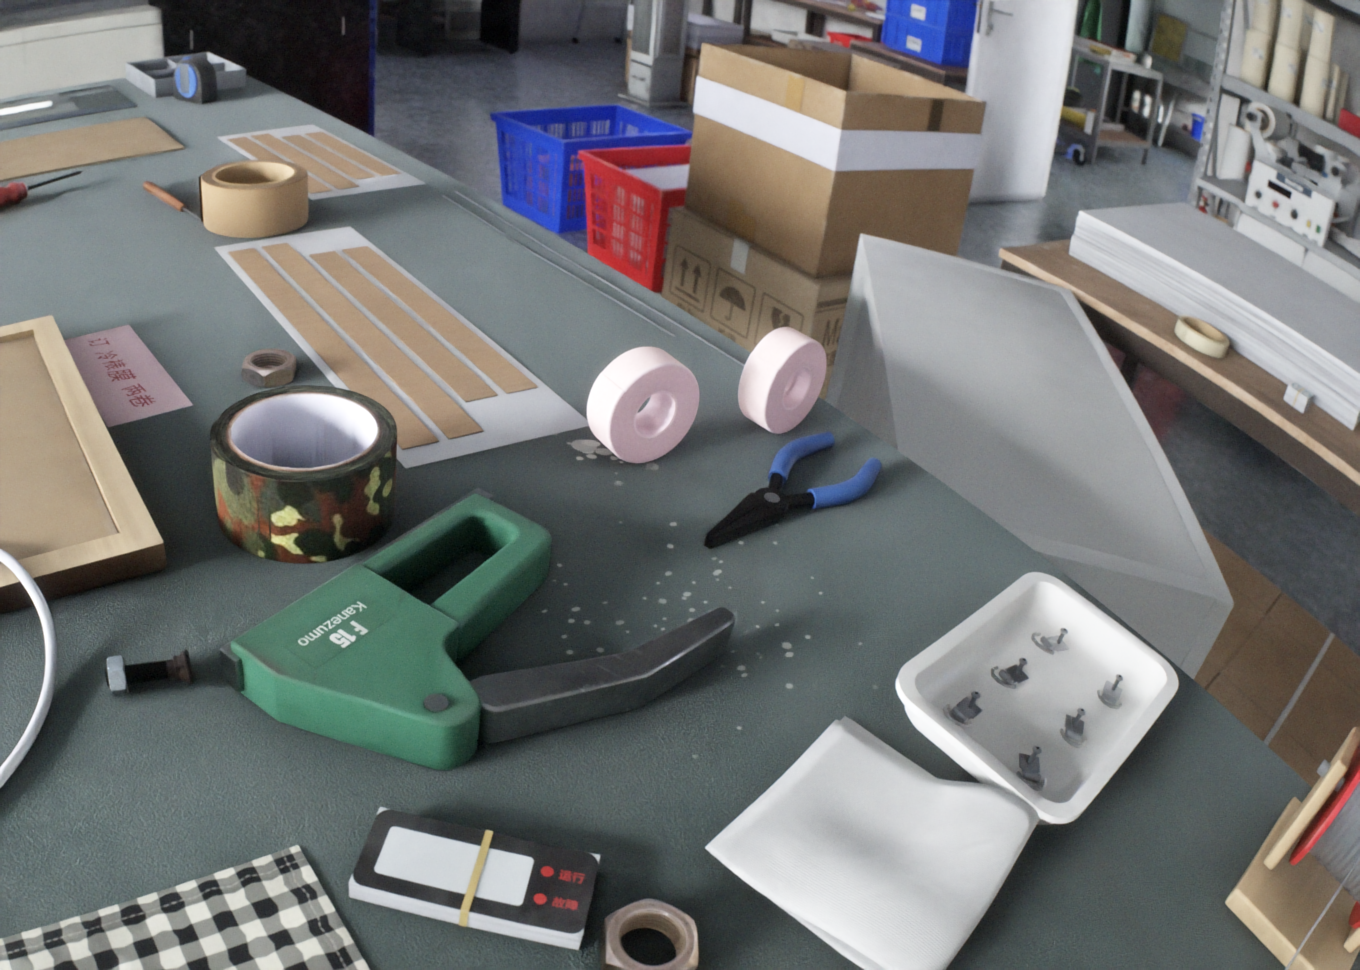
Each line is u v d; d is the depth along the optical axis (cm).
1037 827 38.4
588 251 328.6
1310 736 114.9
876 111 186.6
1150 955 31.5
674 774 42.6
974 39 374.3
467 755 43.1
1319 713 118.8
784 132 199.8
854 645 49.2
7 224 100.5
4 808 40.4
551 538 56.7
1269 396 100.8
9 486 57.5
